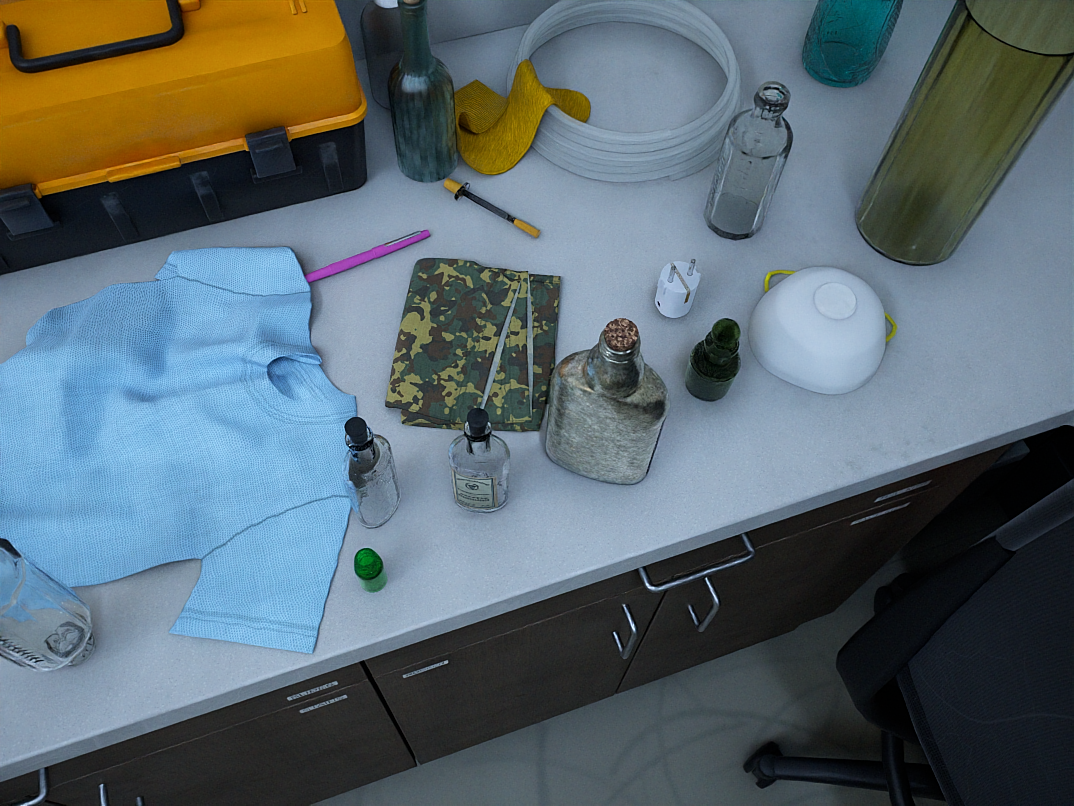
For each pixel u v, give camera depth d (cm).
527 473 77.5
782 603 126.2
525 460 78.0
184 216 86.5
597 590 88.7
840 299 79.2
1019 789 85.6
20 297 84.4
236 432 76.5
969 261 89.5
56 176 77.3
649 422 66.4
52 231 82.5
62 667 68.9
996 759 87.9
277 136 80.0
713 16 105.2
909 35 104.7
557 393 67.3
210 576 72.2
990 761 88.9
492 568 73.5
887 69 101.9
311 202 90.6
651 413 65.6
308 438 78.1
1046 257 90.1
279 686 71.8
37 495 74.7
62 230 82.8
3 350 81.6
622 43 102.7
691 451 78.9
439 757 137.6
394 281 86.4
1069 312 87.0
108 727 67.0
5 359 81.2
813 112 98.5
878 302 80.6
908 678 100.0
